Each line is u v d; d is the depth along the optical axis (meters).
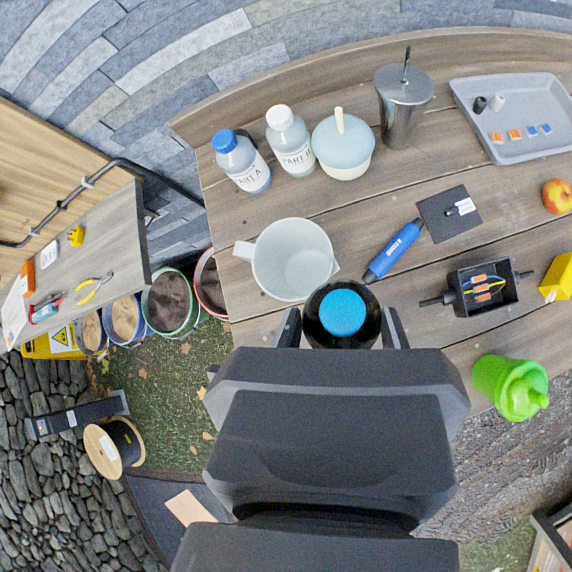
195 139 0.473
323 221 0.416
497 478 0.905
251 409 0.094
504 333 0.319
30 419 0.907
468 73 0.355
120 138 0.482
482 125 0.345
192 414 1.419
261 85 0.384
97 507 1.261
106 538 1.172
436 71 0.375
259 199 0.449
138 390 1.544
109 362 1.638
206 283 1.205
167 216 0.899
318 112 0.435
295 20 0.328
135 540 1.362
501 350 0.318
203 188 0.484
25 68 0.221
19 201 0.473
